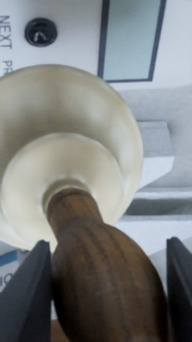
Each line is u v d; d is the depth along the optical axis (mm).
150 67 376
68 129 215
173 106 576
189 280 116
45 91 243
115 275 128
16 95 244
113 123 250
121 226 646
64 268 138
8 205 211
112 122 249
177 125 598
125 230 654
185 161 646
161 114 583
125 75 379
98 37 354
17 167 209
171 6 342
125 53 364
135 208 690
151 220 647
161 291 131
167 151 565
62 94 243
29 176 207
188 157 641
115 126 250
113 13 340
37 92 243
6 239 263
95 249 137
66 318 130
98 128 234
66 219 175
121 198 219
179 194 678
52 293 142
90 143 212
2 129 235
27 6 331
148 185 673
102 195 212
